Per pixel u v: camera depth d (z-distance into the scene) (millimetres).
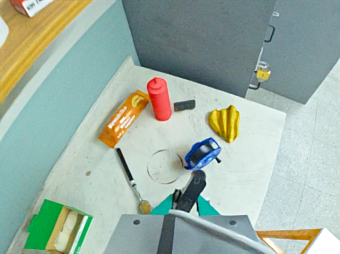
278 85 1639
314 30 1095
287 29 1194
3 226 483
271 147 625
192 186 231
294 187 1378
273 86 1678
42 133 539
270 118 669
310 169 1417
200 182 230
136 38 768
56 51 489
